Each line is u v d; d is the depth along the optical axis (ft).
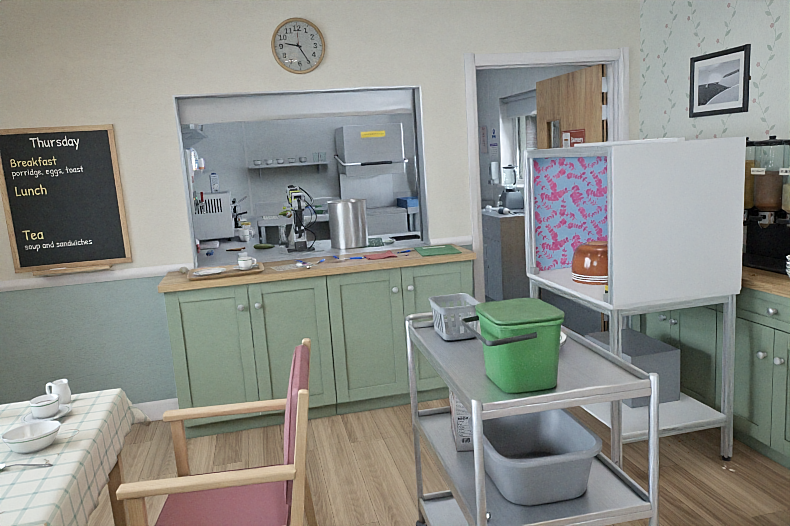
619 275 8.741
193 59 11.951
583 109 15.166
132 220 12.143
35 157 11.562
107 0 11.477
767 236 10.670
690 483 9.200
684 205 8.811
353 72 12.660
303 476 5.763
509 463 5.450
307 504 7.605
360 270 11.741
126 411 7.590
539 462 5.426
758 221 10.246
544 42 13.474
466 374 5.853
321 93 13.035
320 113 13.236
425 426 7.389
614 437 9.212
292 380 6.036
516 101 21.098
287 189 13.982
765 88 10.791
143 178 12.072
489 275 19.321
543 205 11.363
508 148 22.259
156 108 11.935
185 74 11.959
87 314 12.222
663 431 9.380
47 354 12.171
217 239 17.257
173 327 11.223
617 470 6.032
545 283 10.868
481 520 5.148
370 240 14.940
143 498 5.664
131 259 12.178
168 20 11.752
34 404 6.666
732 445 9.718
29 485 5.390
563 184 11.392
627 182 8.548
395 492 9.455
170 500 6.776
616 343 8.959
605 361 5.958
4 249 11.721
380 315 12.097
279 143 23.338
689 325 10.952
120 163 11.940
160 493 5.593
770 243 10.624
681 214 8.822
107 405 7.093
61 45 11.422
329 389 12.065
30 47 11.318
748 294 9.532
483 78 23.094
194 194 15.309
